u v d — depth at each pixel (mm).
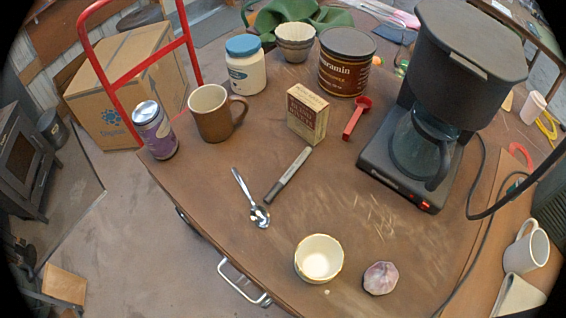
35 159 1199
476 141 544
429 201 426
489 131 690
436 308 352
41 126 1453
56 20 1316
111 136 1508
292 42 611
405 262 405
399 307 363
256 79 588
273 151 535
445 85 271
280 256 422
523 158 629
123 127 1453
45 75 1553
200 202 477
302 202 475
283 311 1134
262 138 553
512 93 803
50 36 1351
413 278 388
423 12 274
